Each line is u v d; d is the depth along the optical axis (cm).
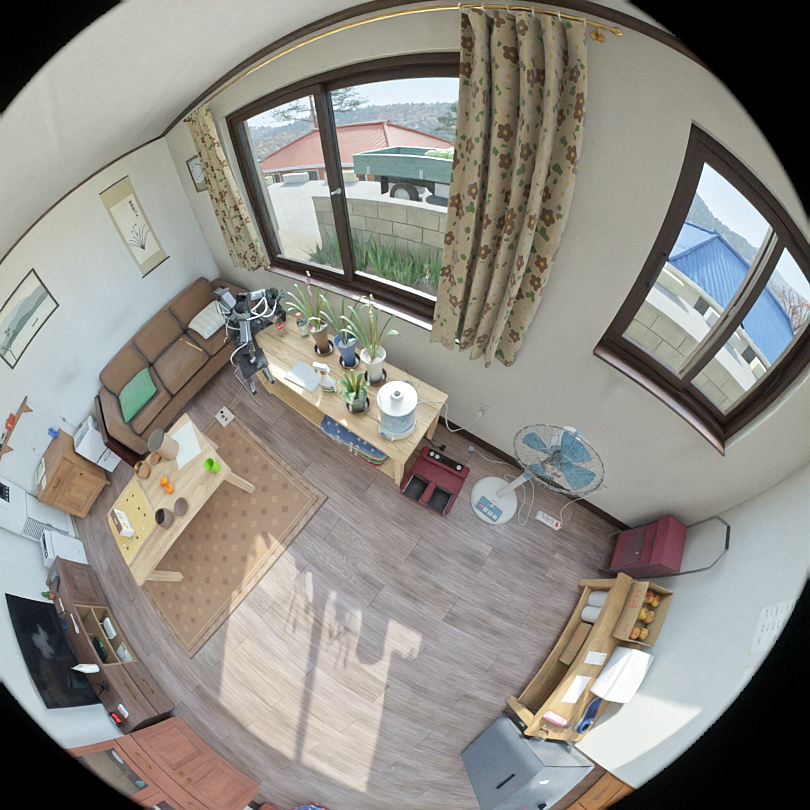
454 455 180.0
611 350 75.4
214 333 208.8
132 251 147.6
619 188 35.5
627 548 101.9
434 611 125.7
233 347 226.8
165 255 178.6
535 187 45.3
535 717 51.4
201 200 155.2
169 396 185.2
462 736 67.9
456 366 138.2
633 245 43.7
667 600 55.3
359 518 162.1
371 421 137.7
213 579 138.5
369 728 79.0
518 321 86.5
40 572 69.0
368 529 157.9
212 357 212.2
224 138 92.5
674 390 60.9
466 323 97.5
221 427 205.8
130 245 142.9
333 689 98.1
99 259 123.1
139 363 184.9
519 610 117.3
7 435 71.8
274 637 118.6
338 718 84.1
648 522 104.2
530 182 49.0
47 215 57.1
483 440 172.9
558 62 14.8
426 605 128.4
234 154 105.3
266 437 198.6
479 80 28.8
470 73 30.3
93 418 164.0
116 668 57.0
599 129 26.6
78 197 74.6
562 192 43.3
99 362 163.0
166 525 114.1
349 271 142.8
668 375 61.2
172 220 164.8
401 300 136.4
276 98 67.0
